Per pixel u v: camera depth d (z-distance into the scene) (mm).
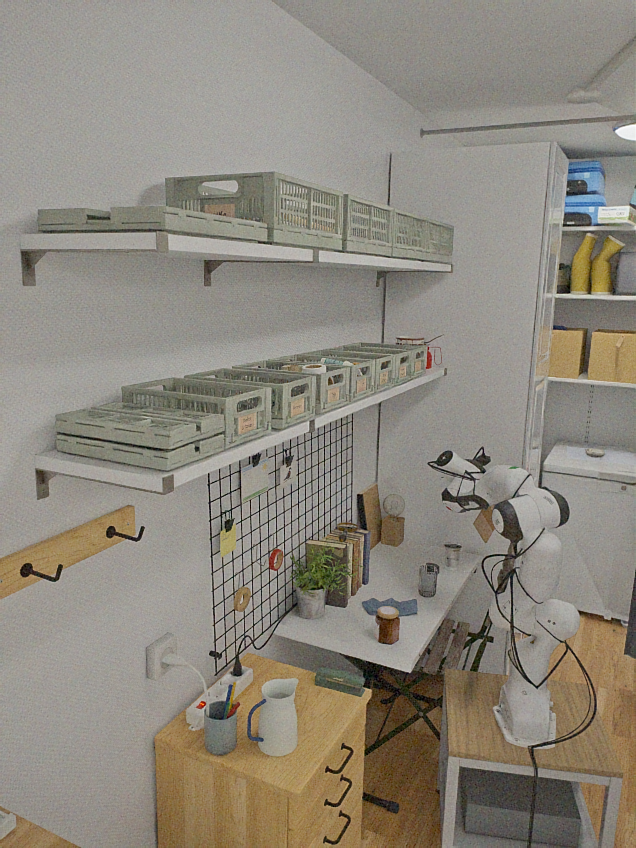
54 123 1214
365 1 1788
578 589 3655
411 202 2660
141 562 1574
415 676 3089
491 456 2698
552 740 1874
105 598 1477
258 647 2146
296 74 1958
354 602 2353
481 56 2200
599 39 2025
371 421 2828
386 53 2192
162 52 1445
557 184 2539
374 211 1954
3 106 1119
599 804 2352
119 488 1478
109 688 1522
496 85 2519
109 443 1203
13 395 1201
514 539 1875
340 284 2396
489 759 1885
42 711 1348
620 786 1838
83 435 1224
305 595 2119
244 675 1863
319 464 2407
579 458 3731
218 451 1278
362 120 2407
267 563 2137
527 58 2210
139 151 1416
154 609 1639
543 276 2493
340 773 1760
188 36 1515
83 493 1382
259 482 1992
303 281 2141
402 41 2079
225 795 1601
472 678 2253
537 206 2458
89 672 1458
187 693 1810
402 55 2208
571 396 4192
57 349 1279
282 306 2038
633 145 3533
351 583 2389
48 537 1311
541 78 2421
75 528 1362
